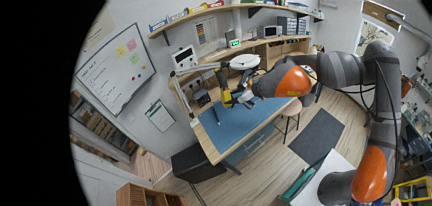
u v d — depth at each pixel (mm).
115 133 626
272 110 786
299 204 453
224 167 1171
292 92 380
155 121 651
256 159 1346
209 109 815
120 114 289
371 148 203
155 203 473
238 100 479
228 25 704
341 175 389
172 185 991
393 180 101
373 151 189
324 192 443
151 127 647
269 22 941
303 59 356
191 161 821
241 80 416
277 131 1582
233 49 708
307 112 1772
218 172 1103
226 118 756
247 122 731
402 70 539
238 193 1071
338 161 584
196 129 707
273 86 398
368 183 156
